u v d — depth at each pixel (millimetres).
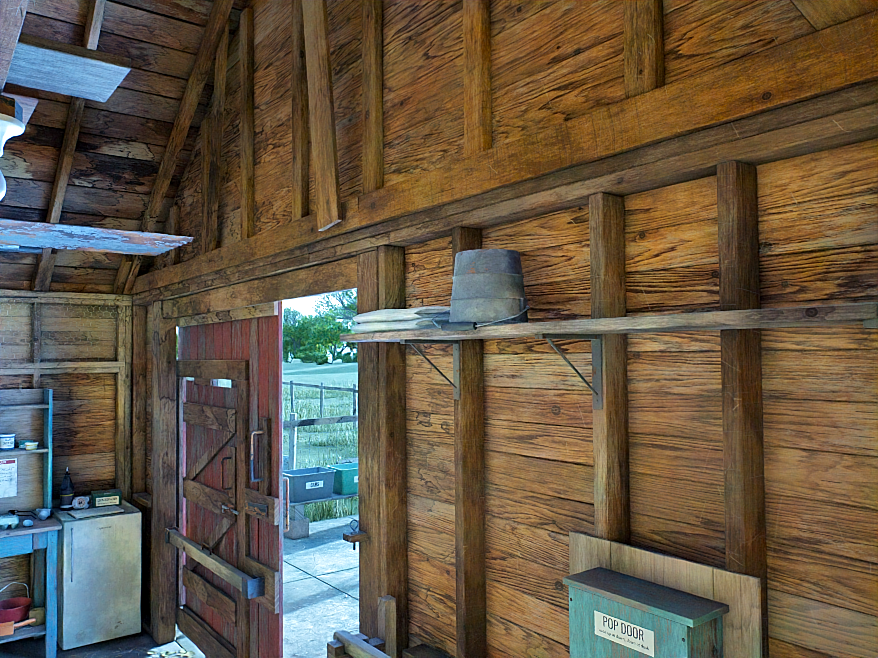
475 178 2024
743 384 1407
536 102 1987
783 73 1314
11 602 4533
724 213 1429
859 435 1305
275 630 3474
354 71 2801
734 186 1415
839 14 1276
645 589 1493
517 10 2053
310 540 7087
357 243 2592
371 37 2627
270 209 3432
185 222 4478
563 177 1782
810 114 1296
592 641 1515
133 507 4790
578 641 1546
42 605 4678
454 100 2285
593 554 1674
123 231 3319
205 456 4245
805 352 1386
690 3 1599
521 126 2034
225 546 4025
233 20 3782
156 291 4663
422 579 2395
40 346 4804
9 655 4399
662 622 1376
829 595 1346
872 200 1293
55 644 4274
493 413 2117
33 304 4804
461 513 2090
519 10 2046
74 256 4790
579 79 1861
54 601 4279
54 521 4399
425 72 2415
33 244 3582
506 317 1732
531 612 1979
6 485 4638
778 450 1427
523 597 2005
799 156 1402
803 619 1382
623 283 1724
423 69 2425
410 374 2469
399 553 2445
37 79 1453
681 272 1612
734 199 1414
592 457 1814
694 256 1584
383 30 2632
